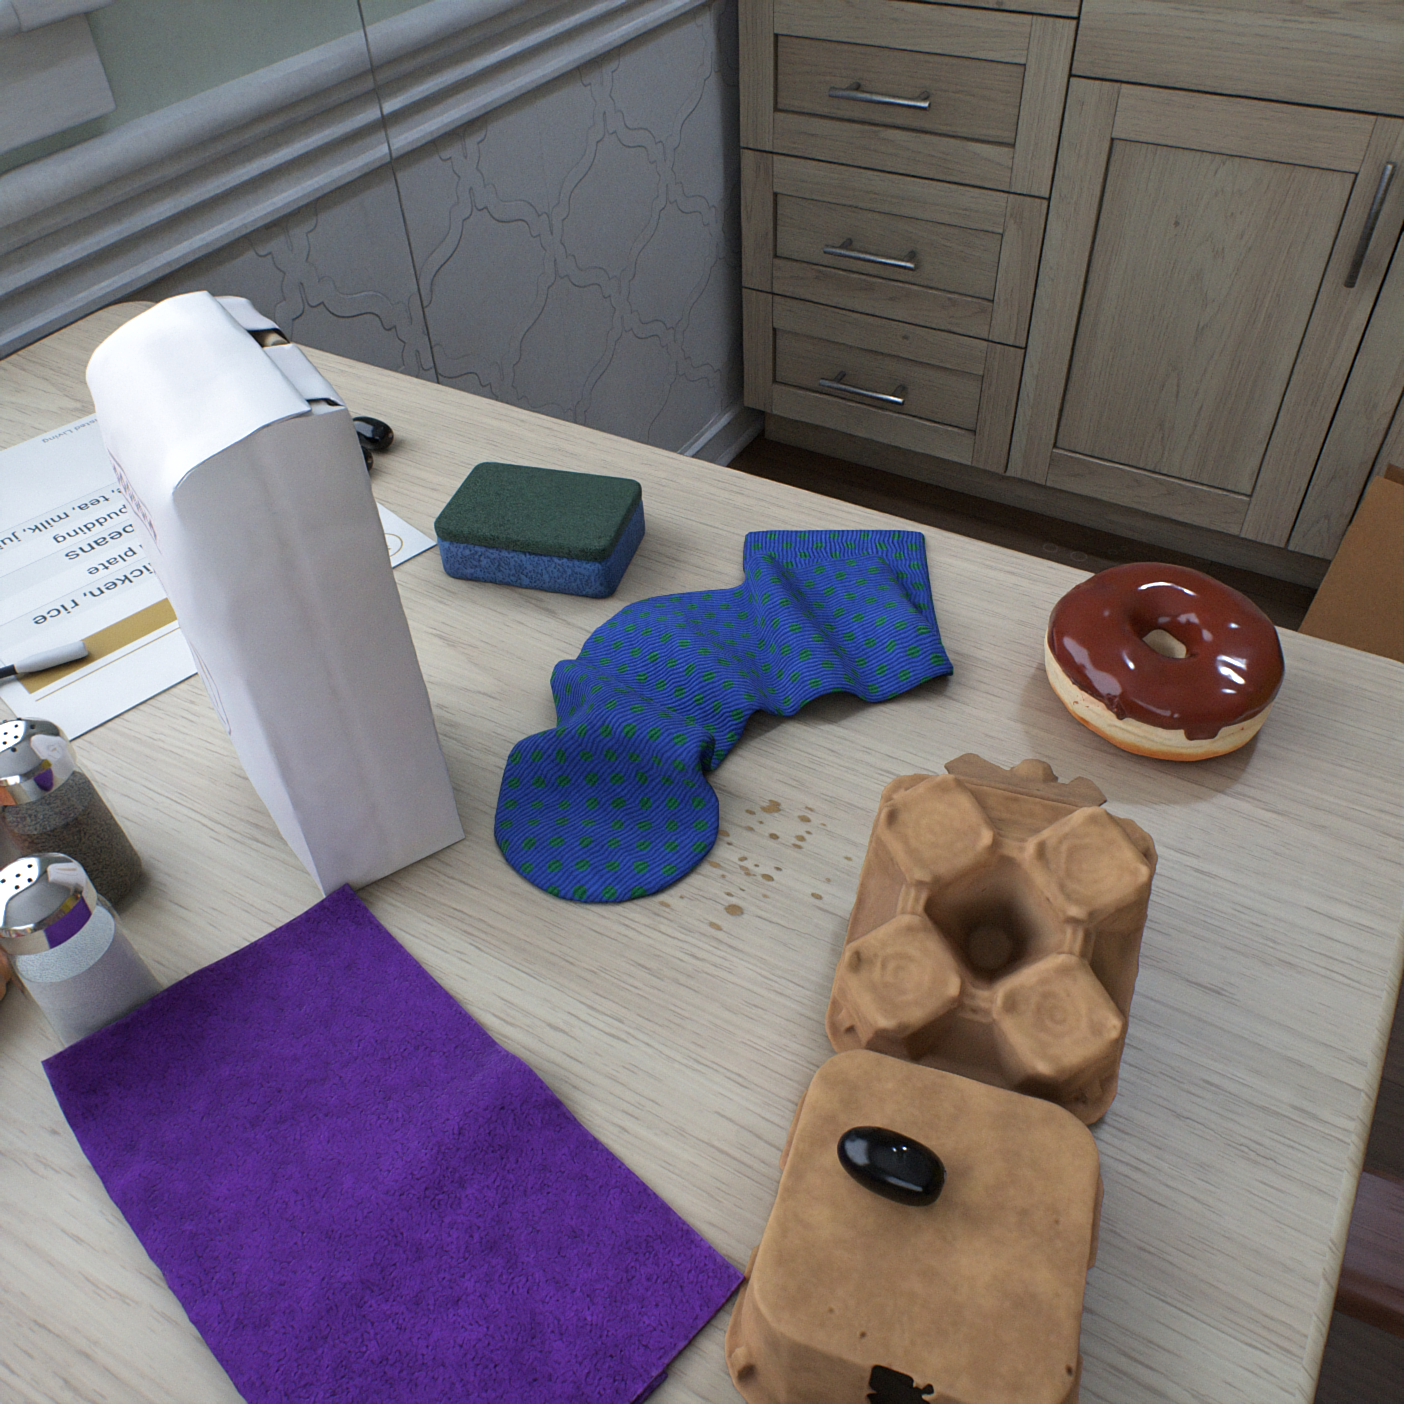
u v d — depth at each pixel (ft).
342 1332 1.180
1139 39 4.497
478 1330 1.178
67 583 2.101
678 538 2.132
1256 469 5.306
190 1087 1.382
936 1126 1.198
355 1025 1.433
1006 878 1.375
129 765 1.778
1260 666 1.643
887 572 1.970
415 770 1.517
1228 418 5.230
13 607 2.057
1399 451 4.950
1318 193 4.528
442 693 1.865
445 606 2.019
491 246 4.484
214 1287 1.209
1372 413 4.890
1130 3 4.440
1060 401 5.560
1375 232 4.490
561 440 2.383
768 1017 1.433
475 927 1.543
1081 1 4.539
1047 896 1.302
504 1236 1.242
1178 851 1.587
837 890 1.563
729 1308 1.198
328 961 1.503
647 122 5.077
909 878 1.334
